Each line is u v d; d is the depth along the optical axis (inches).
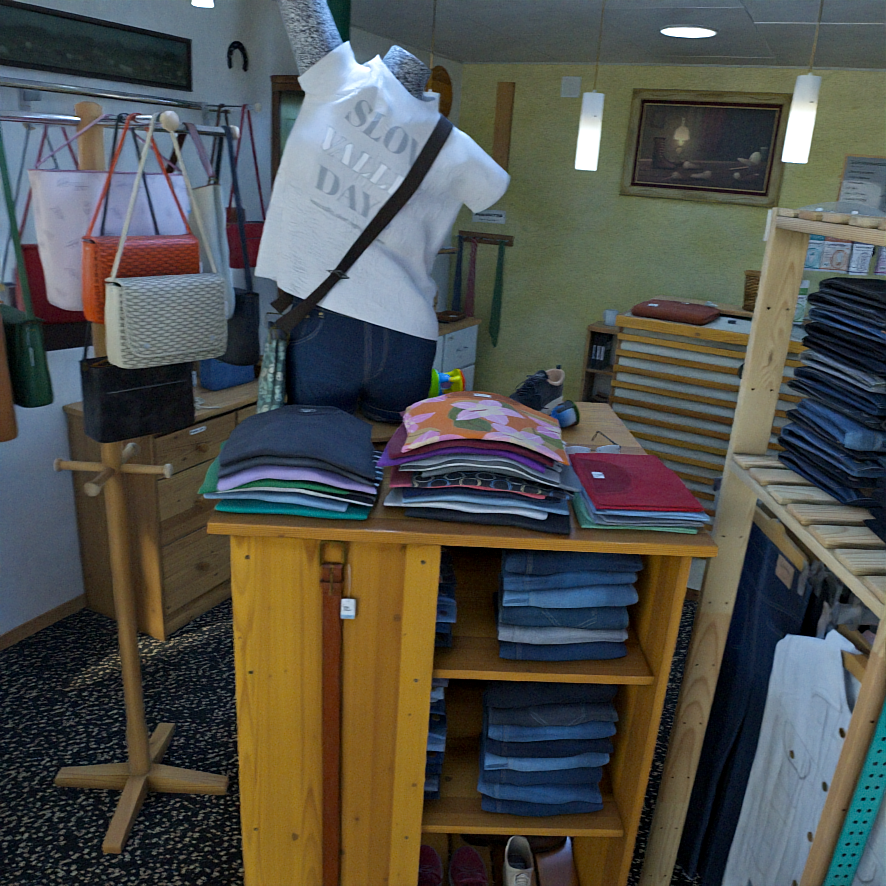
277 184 61.43
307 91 58.99
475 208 64.60
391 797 58.00
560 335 202.22
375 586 52.04
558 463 53.28
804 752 48.31
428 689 54.86
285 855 59.68
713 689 61.68
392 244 62.12
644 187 181.80
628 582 55.58
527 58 182.03
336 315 62.52
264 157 138.86
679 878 81.30
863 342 45.21
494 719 58.55
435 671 55.28
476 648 58.02
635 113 178.29
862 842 39.57
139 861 78.82
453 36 159.44
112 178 63.03
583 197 190.07
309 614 52.62
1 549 107.77
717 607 59.18
